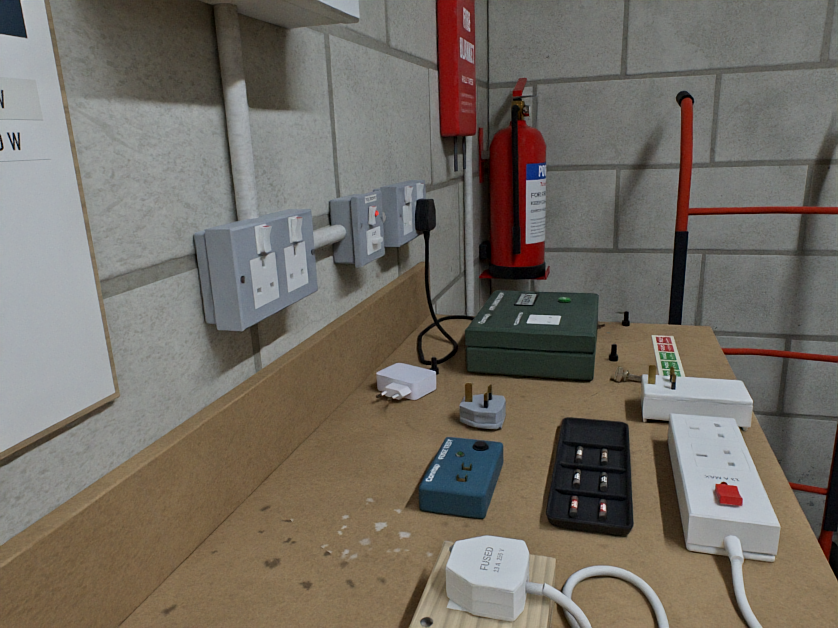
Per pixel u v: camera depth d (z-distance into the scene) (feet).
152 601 1.497
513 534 1.695
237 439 1.852
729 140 5.172
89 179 1.363
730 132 5.155
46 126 1.230
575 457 2.059
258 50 1.988
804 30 4.827
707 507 1.591
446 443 2.034
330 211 2.528
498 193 5.240
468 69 4.230
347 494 1.919
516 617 1.238
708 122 5.180
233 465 1.837
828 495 4.728
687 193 4.462
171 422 1.661
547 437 2.230
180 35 1.629
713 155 5.241
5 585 1.141
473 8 4.297
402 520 1.777
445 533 1.711
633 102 5.300
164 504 1.551
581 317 2.856
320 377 2.379
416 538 1.695
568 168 5.600
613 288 5.761
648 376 2.348
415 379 2.600
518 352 2.737
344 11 1.939
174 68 1.612
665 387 2.317
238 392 1.882
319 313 2.487
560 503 1.806
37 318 1.229
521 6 5.353
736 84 5.054
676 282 4.620
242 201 1.855
